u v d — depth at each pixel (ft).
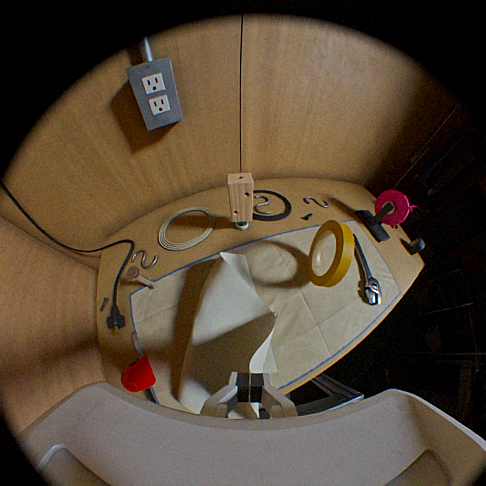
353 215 1.028
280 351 0.615
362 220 1.008
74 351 0.434
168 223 0.780
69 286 0.514
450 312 2.580
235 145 0.659
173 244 0.728
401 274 0.887
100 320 0.535
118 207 0.611
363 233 0.954
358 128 0.540
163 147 0.444
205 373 0.481
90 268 0.806
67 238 0.405
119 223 0.731
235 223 0.824
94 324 0.743
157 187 0.698
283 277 0.729
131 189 0.570
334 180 1.264
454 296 4.103
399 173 1.186
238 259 0.696
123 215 0.701
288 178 1.105
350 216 1.012
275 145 0.742
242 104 0.348
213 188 0.985
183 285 0.665
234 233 0.796
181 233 0.770
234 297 0.523
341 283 0.760
